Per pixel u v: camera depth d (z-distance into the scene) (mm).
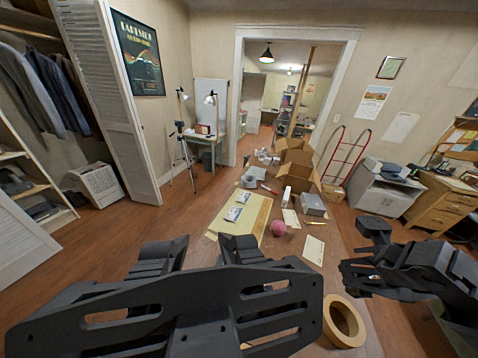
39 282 1033
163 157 2140
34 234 1064
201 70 2255
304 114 6816
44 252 1135
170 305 62
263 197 856
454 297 146
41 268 1112
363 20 1500
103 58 1013
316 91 6581
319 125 2129
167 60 1799
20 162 1274
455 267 144
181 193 2101
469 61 1404
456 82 1506
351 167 2304
